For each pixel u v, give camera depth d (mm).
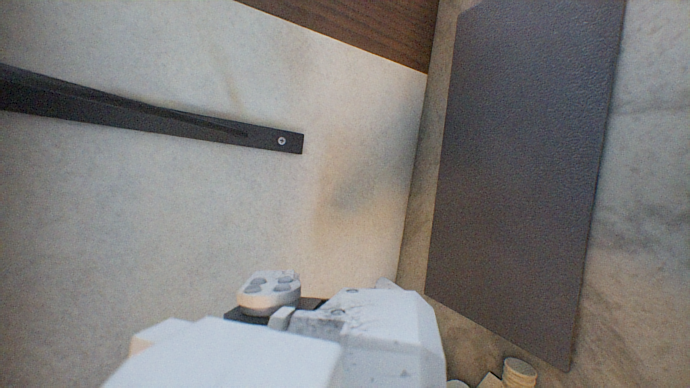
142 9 195
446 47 296
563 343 183
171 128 208
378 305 83
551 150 197
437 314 283
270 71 241
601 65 176
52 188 187
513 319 213
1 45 167
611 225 169
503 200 226
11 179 178
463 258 255
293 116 256
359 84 282
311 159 271
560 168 192
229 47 223
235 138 230
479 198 245
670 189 149
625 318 161
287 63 246
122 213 207
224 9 218
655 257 152
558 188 192
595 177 174
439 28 307
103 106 189
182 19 206
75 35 181
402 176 327
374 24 278
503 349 221
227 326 51
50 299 196
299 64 251
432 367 60
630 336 159
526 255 207
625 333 161
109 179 201
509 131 225
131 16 193
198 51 214
